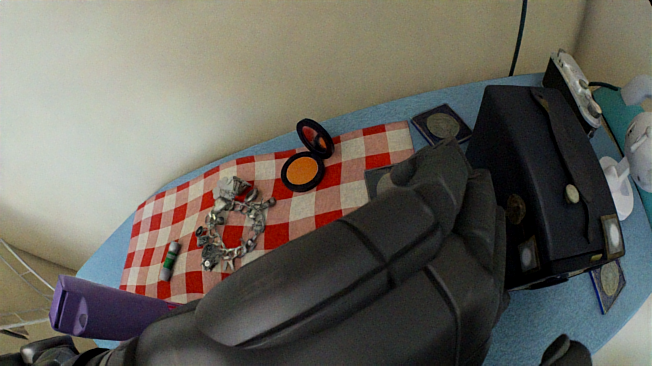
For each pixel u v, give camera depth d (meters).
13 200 0.451
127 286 0.308
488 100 0.109
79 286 0.097
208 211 0.298
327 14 0.221
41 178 0.400
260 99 0.334
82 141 0.341
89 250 0.873
